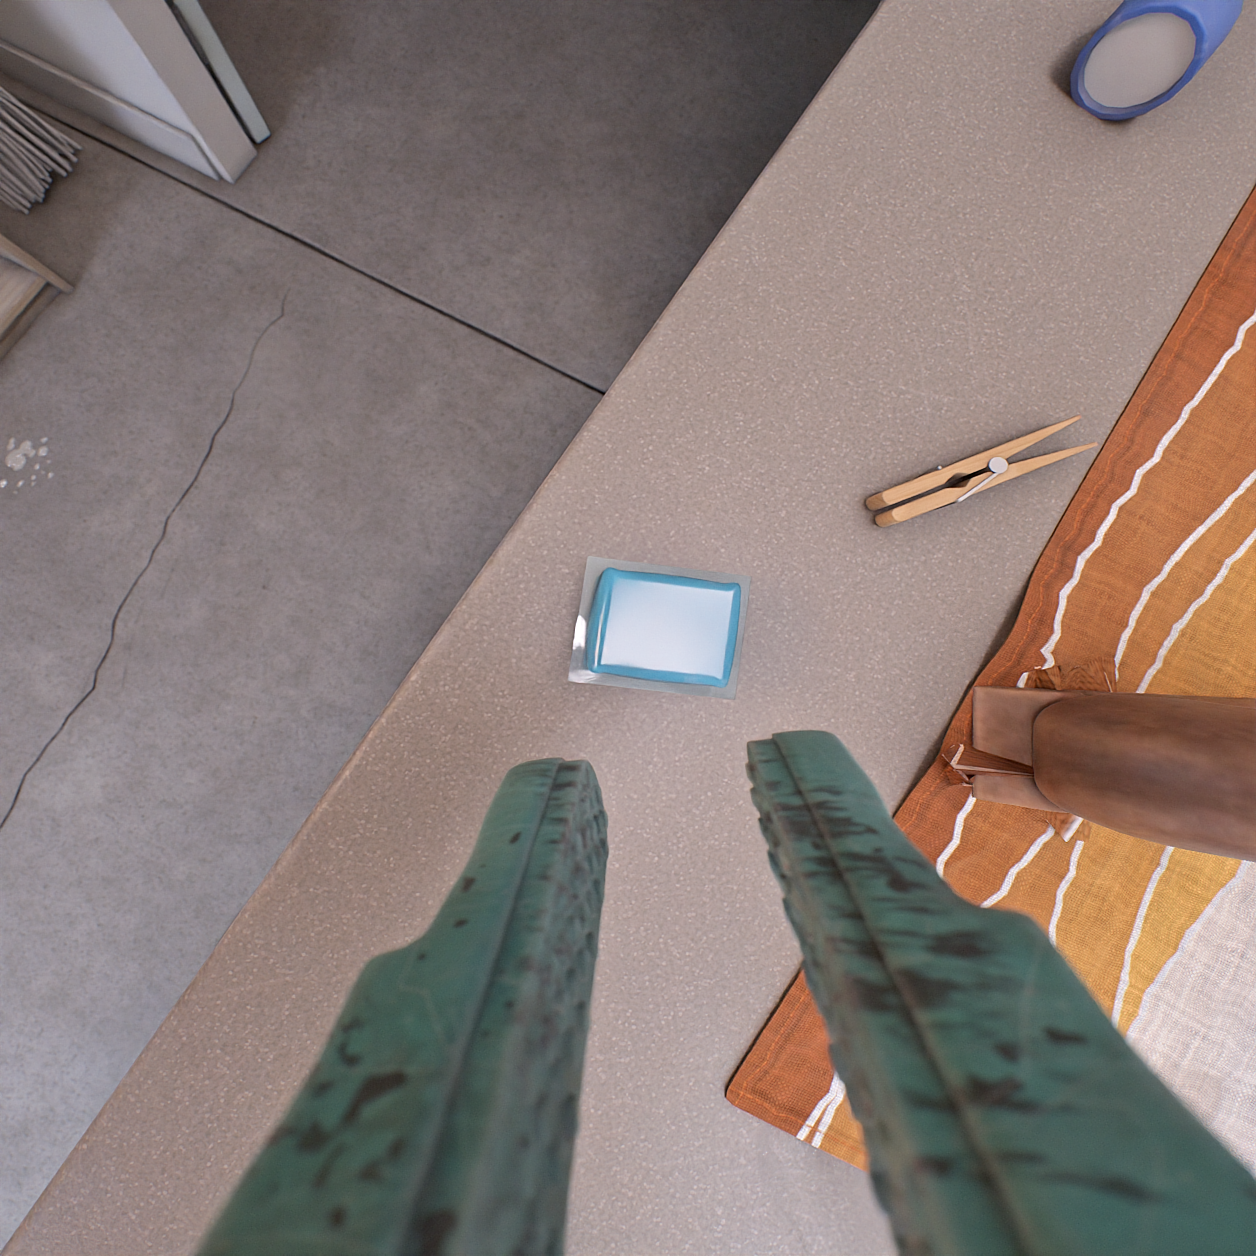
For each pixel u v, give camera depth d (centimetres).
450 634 17.7
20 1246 15.6
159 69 89.7
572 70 118.6
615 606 16.1
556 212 115.7
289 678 104.8
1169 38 18.4
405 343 111.5
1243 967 18.4
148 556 105.0
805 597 18.6
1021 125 20.6
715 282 19.3
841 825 5.4
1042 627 18.5
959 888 18.0
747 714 18.1
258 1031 16.4
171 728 102.8
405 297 112.3
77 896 99.4
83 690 102.3
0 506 103.9
